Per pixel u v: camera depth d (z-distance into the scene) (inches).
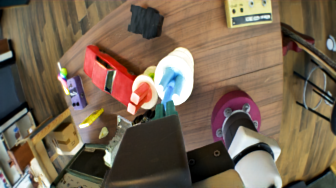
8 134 58.26
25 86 76.45
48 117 76.62
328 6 23.31
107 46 16.58
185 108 17.21
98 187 14.69
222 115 14.53
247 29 12.64
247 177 8.07
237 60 13.98
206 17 13.26
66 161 89.38
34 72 66.04
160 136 2.11
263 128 15.80
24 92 80.34
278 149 8.75
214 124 15.08
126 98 16.30
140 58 16.25
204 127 17.54
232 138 11.74
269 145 8.86
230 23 11.49
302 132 42.31
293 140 44.57
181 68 9.29
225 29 13.23
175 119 2.45
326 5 23.63
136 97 11.20
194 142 18.62
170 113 5.70
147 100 14.05
